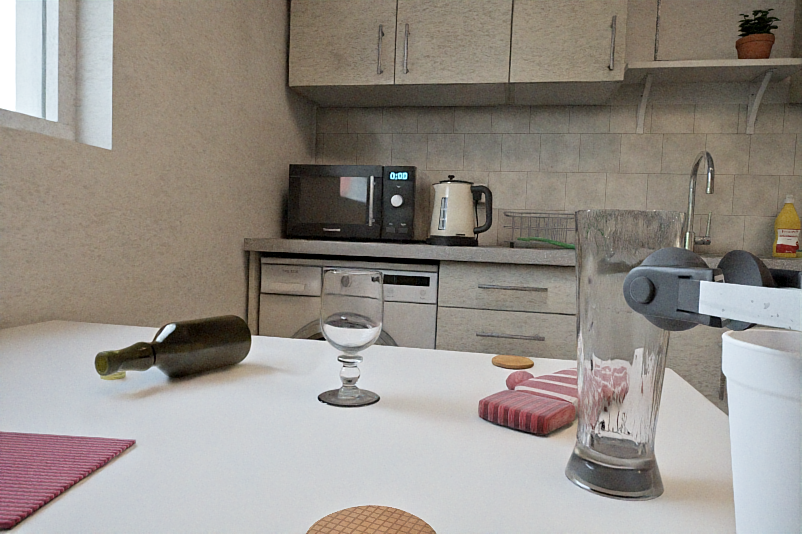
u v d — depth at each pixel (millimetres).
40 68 1186
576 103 2132
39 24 1182
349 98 2191
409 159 2295
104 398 593
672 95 2093
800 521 276
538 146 2191
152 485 398
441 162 2269
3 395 591
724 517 384
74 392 611
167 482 404
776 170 2029
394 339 1776
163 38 1375
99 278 1201
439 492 404
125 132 1258
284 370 743
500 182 2226
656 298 247
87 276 1167
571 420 560
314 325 1785
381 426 539
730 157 2057
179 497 382
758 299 196
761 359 282
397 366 790
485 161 2234
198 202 1560
